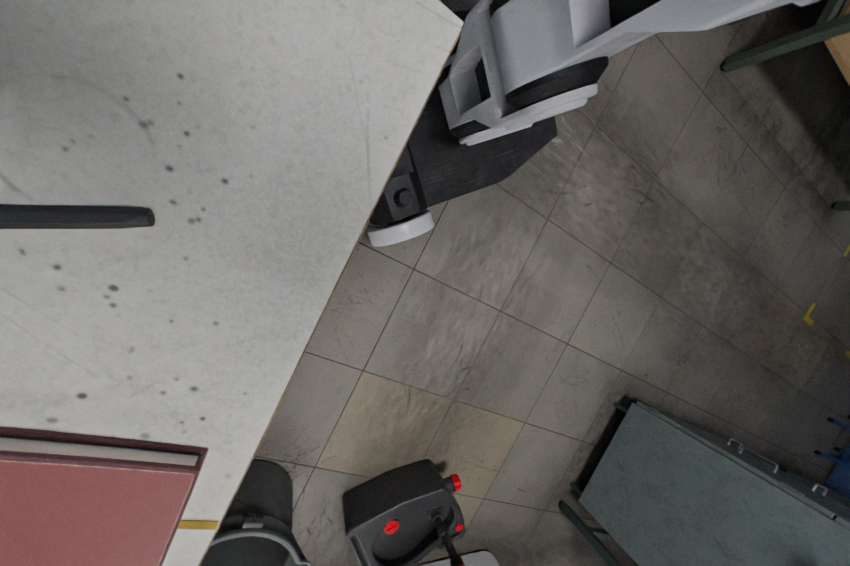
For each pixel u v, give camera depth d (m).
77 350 0.179
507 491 1.569
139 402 0.194
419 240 1.155
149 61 0.163
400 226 0.920
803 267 1.936
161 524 0.193
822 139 1.728
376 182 0.210
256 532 0.869
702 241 1.620
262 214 0.193
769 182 1.677
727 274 1.737
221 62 0.172
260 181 0.189
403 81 0.201
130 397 0.192
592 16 0.393
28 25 0.149
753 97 1.512
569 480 1.697
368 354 1.188
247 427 0.218
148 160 0.171
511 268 1.300
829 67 1.622
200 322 0.195
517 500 1.605
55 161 0.160
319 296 0.214
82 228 0.164
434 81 0.207
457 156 0.955
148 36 0.161
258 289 0.201
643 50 1.275
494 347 1.357
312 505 1.250
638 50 1.268
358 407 1.221
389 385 1.242
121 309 0.181
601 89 1.253
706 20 0.293
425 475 1.278
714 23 0.290
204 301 0.193
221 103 0.175
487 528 1.581
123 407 0.192
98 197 0.168
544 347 1.443
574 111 1.237
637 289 1.549
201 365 0.200
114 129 0.164
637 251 1.496
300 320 0.213
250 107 0.180
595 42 0.371
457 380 1.334
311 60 0.184
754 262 1.785
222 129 0.178
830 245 1.968
